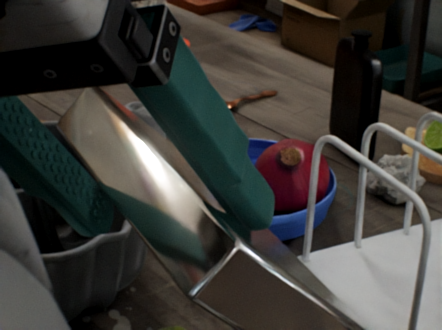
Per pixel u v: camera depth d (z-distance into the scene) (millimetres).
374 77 1079
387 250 935
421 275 758
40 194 367
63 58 271
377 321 832
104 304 836
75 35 259
